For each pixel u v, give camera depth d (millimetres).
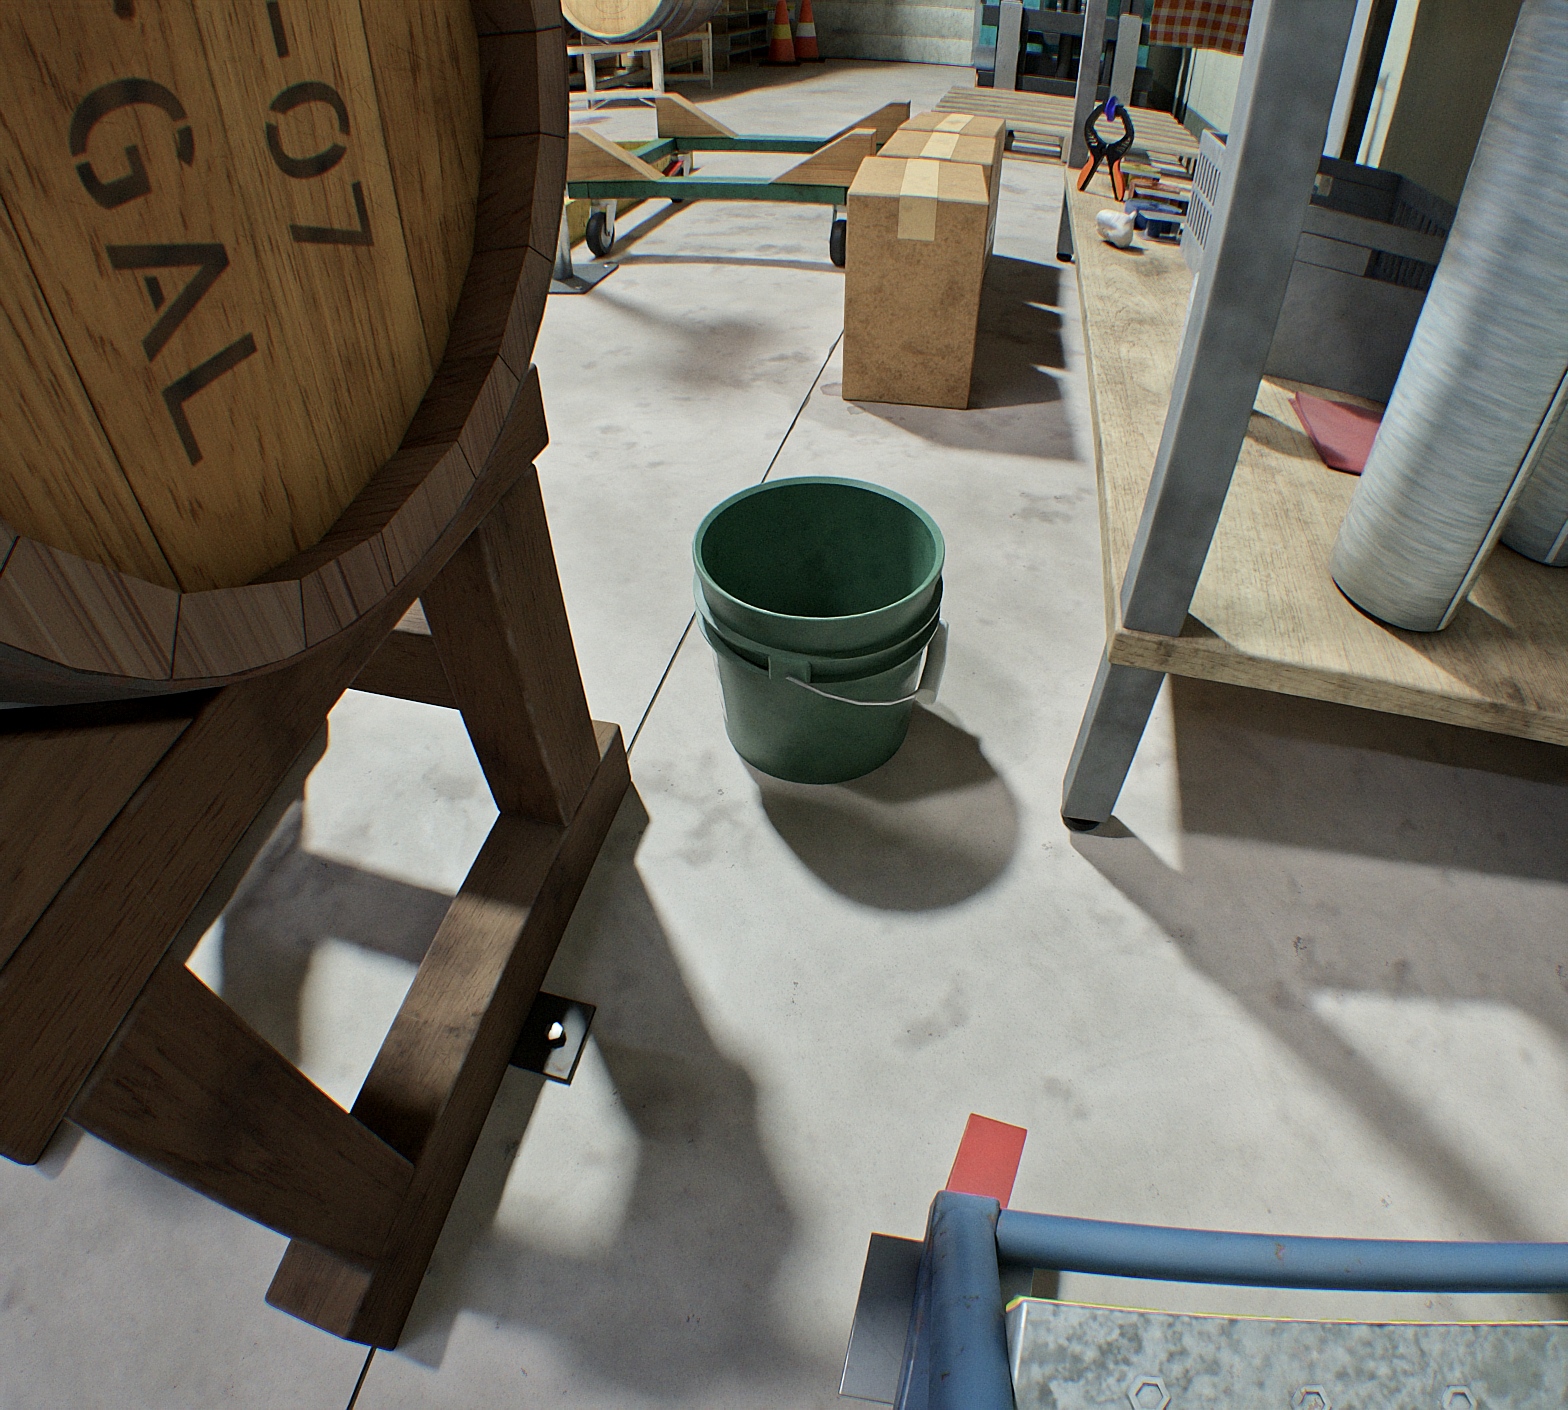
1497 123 368
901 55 5490
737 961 632
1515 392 428
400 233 268
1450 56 1161
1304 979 614
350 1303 386
